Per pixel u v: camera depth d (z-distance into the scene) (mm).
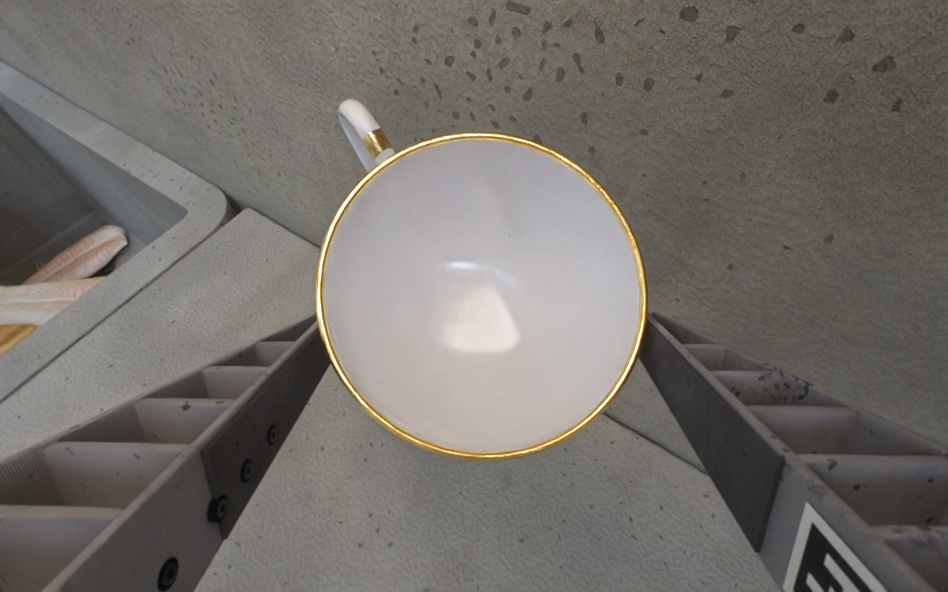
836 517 64
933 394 187
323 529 321
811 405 96
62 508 65
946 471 73
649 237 213
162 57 365
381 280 163
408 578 304
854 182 148
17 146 751
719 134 162
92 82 505
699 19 141
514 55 186
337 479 339
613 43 160
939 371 178
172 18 315
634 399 326
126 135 562
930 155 132
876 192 147
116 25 371
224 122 386
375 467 343
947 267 151
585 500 328
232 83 331
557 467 341
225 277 441
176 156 522
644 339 137
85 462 79
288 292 431
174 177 519
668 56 153
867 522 77
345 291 146
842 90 133
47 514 64
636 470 338
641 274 136
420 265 175
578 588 299
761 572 302
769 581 299
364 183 133
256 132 365
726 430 91
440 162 149
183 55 343
